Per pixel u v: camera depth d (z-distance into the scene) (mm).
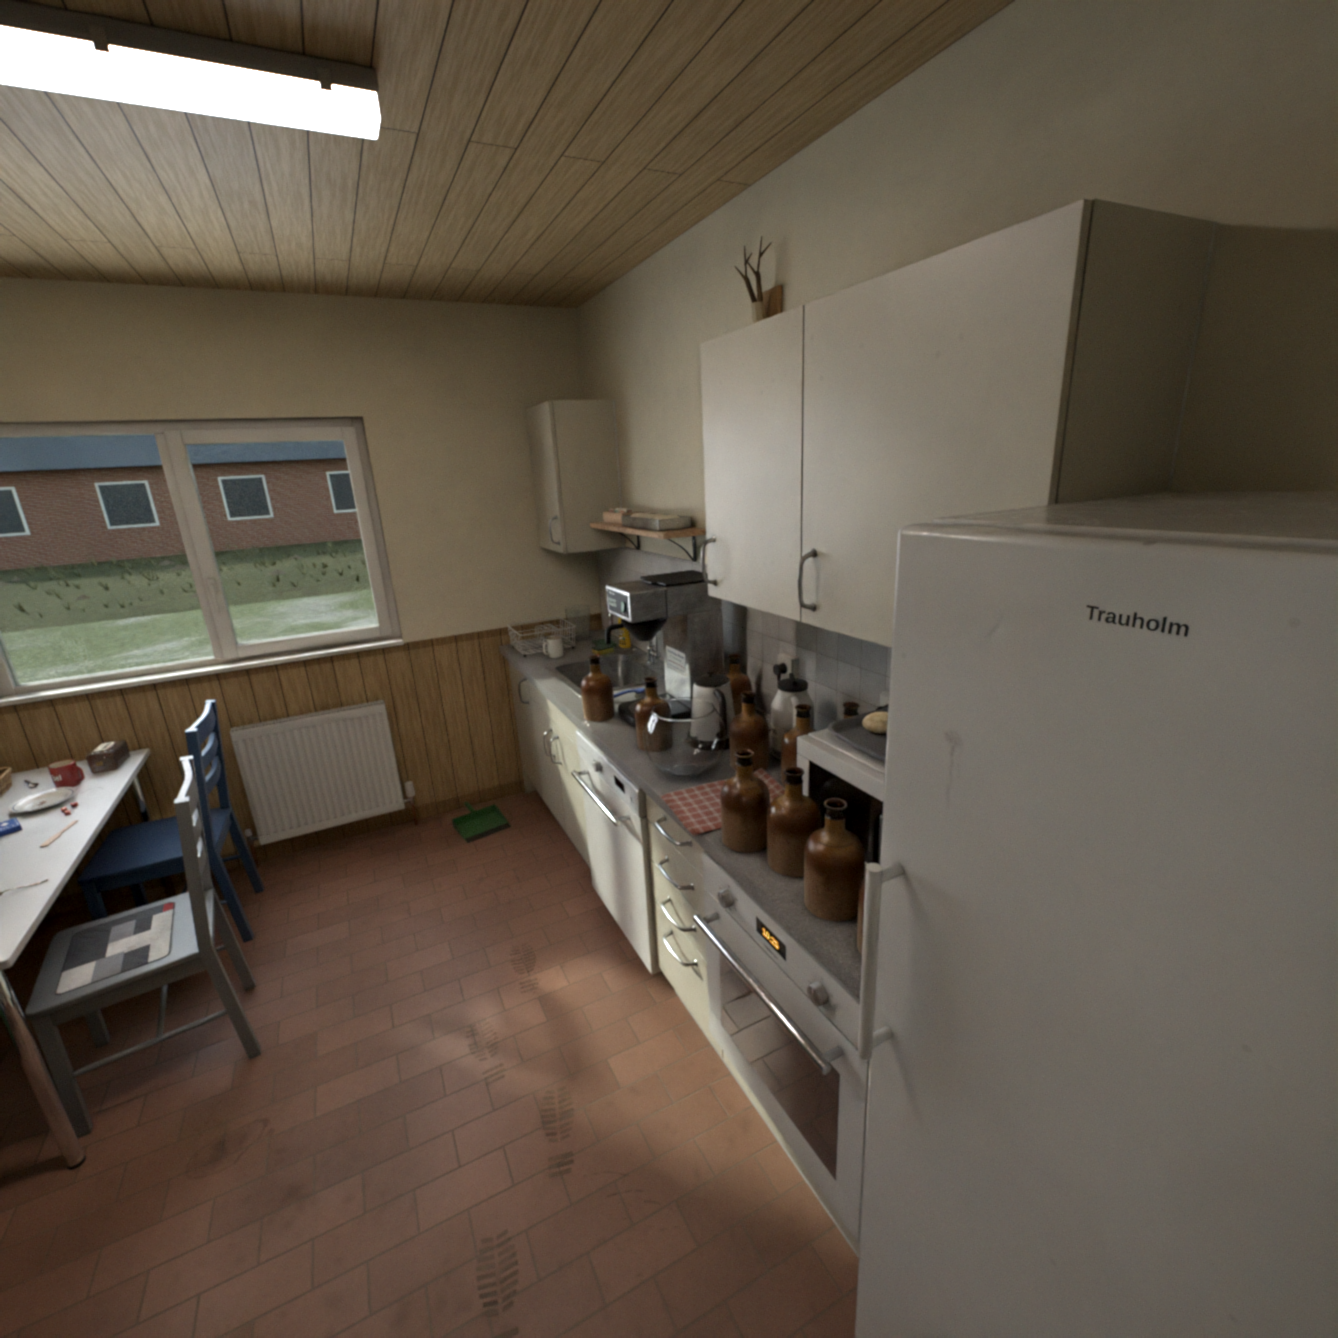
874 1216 1165
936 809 858
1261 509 751
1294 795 516
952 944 875
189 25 1162
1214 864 576
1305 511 710
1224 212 1002
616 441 3168
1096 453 1014
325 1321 1469
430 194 1907
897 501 1256
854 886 1290
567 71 1357
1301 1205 563
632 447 3039
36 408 2534
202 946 1999
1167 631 576
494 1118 1911
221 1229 1663
